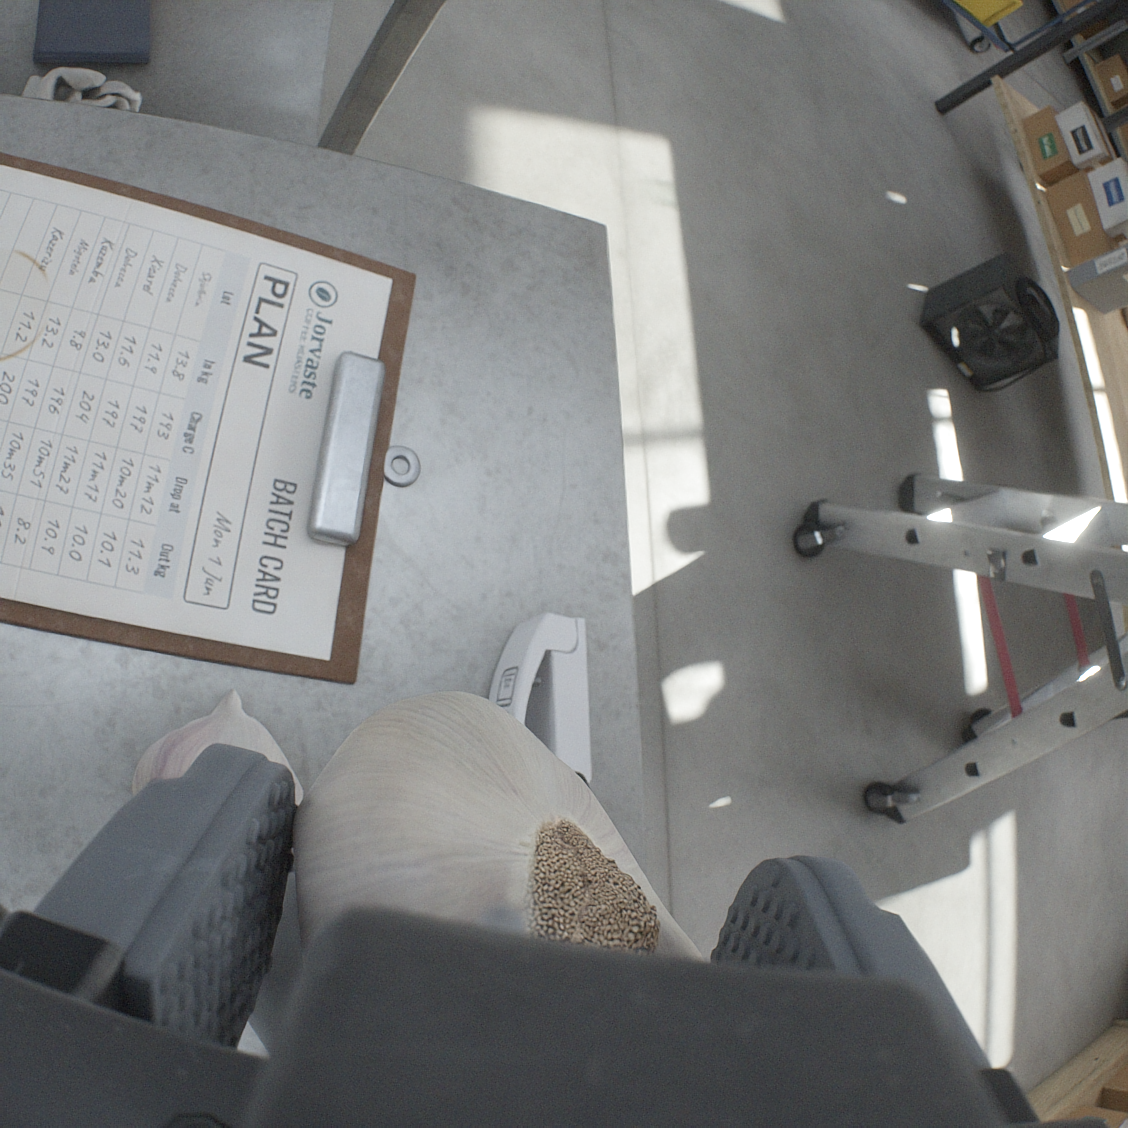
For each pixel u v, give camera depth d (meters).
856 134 2.359
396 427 0.439
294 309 0.416
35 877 0.309
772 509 1.801
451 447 0.453
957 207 2.608
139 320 0.374
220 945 0.080
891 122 2.508
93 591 0.342
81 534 0.344
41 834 0.314
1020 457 2.450
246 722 0.335
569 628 0.425
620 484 0.506
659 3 2.012
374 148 1.471
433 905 0.091
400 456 0.434
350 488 0.402
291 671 0.383
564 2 1.823
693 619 1.629
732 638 1.671
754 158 2.047
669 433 1.691
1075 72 4.103
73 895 0.065
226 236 0.404
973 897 1.942
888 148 2.446
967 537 1.497
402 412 0.442
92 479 0.350
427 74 1.568
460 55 1.622
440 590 0.434
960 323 2.205
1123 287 2.277
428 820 0.096
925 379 2.234
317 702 0.390
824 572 1.849
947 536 1.534
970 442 2.297
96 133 0.379
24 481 0.334
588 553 0.485
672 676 1.577
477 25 1.665
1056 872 2.178
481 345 0.476
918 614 2.004
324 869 0.091
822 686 1.778
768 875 0.105
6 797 0.310
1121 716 2.106
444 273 0.473
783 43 2.280
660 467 1.661
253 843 0.088
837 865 0.102
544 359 0.496
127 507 0.356
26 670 0.325
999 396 2.455
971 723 1.997
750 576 1.728
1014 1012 1.978
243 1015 0.094
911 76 2.703
